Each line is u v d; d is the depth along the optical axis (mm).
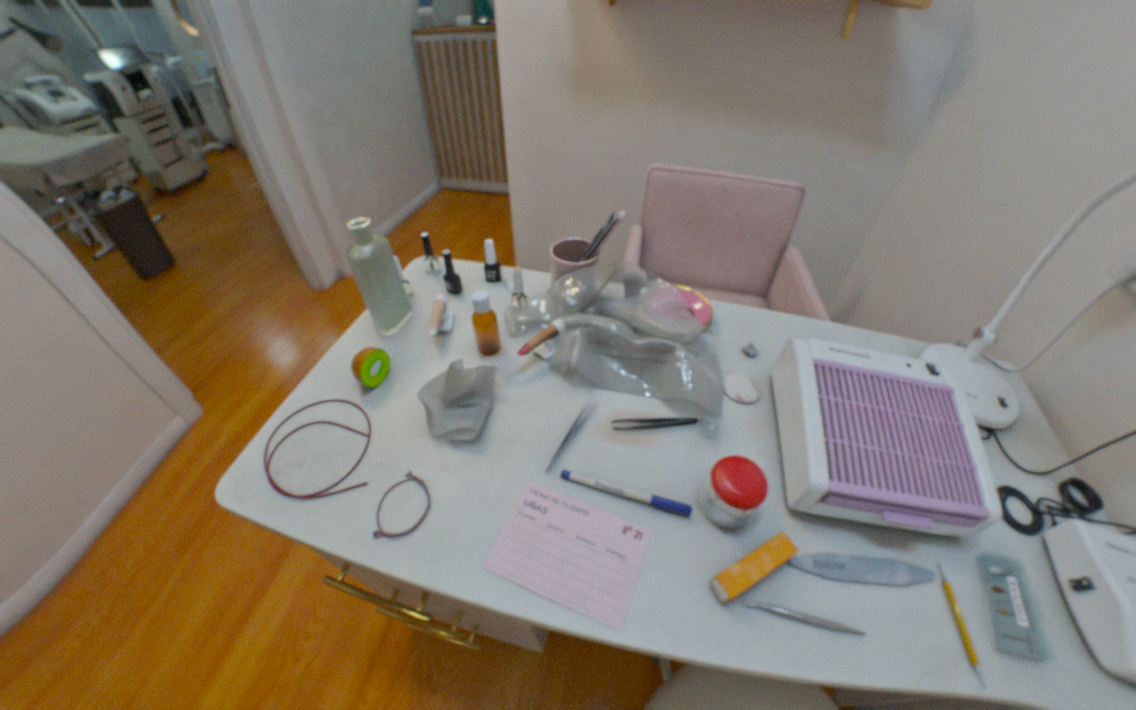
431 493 431
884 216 1158
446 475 447
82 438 966
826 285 1422
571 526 408
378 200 2213
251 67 1263
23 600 843
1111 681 278
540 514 417
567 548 392
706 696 478
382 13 1825
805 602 353
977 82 724
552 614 350
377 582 637
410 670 879
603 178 1359
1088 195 474
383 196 2248
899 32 821
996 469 447
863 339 625
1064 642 299
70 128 2708
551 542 396
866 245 1258
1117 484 397
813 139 1092
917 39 816
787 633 335
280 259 2170
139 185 3344
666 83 1095
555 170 1379
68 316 889
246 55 1226
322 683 840
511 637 732
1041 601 327
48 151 1968
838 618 340
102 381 1012
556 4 1005
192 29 3072
